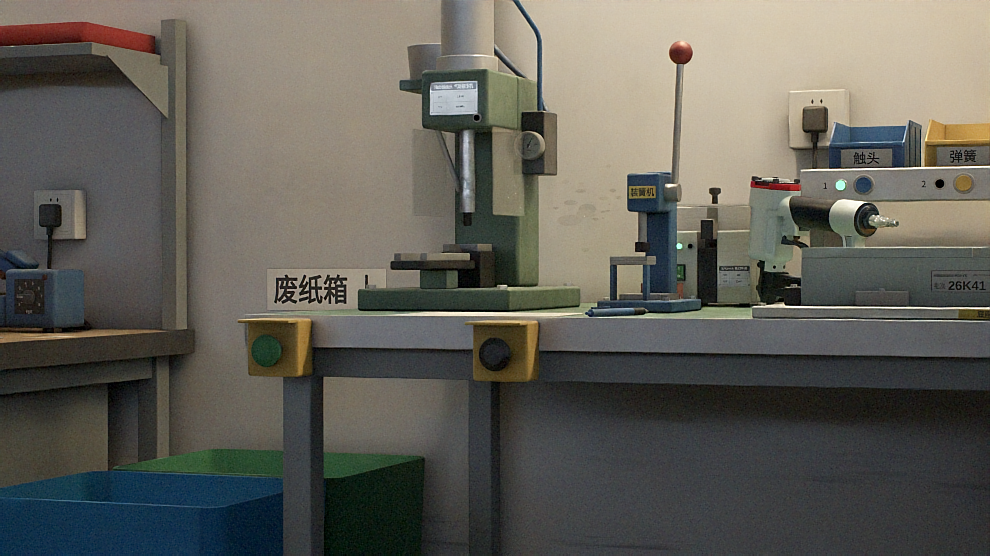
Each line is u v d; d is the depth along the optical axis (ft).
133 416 11.097
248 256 10.825
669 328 7.385
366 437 10.572
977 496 9.406
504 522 10.286
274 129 10.762
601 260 10.084
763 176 9.774
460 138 8.830
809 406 9.698
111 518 8.378
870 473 9.591
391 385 10.517
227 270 10.873
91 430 10.435
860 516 9.610
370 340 7.834
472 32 8.727
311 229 10.684
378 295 8.545
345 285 10.606
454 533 10.390
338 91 10.619
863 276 7.331
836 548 9.654
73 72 11.181
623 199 10.039
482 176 9.069
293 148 10.720
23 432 9.852
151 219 11.046
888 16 9.545
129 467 9.968
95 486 9.639
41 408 9.999
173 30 10.818
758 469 9.793
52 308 10.442
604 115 10.073
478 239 9.078
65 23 10.293
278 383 10.763
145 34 10.826
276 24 10.753
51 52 10.297
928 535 9.491
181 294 10.871
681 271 9.153
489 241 9.059
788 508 9.739
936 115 9.465
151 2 11.037
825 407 9.669
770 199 8.522
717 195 9.251
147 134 11.052
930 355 7.035
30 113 11.332
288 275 10.731
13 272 10.530
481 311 8.383
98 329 11.016
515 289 8.423
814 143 9.508
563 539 10.168
